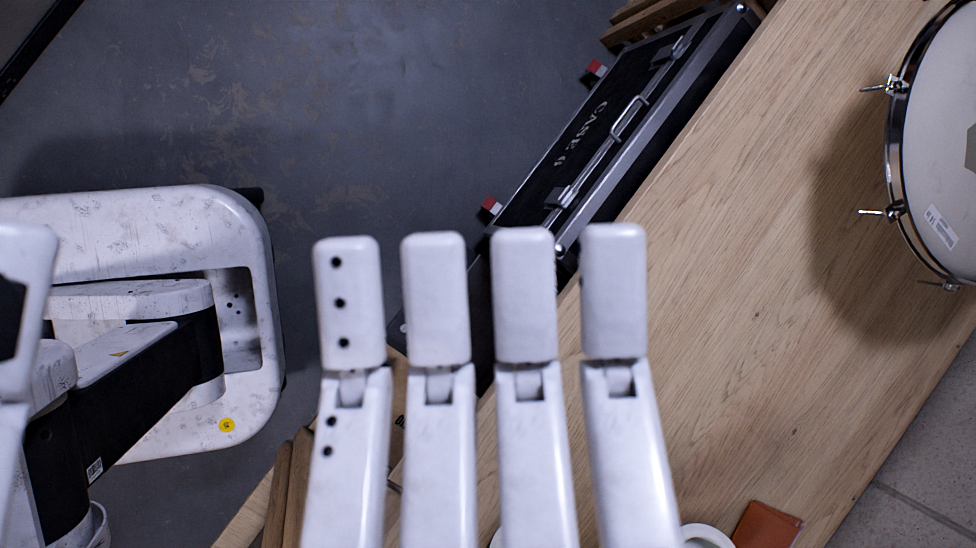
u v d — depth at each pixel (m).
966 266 0.678
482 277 1.521
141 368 0.699
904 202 0.624
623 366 0.126
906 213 0.628
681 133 0.740
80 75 1.251
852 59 0.773
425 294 0.123
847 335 0.842
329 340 0.126
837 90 0.774
